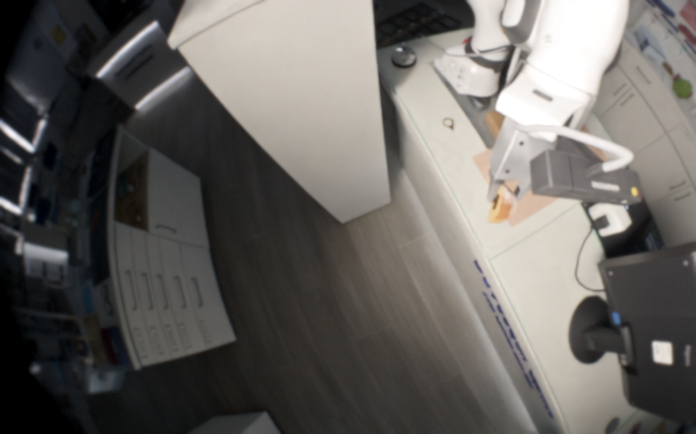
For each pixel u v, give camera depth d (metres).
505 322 0.843
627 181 0.177
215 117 1.719
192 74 1.901
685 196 1.036
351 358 1.230
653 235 0.577
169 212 0.996
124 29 0.910
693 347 0.181
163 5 1.208
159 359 0.500
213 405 0.954
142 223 0.792
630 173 0.181
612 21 0.148
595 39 0.163
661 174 1.224
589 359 0.469
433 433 1.069
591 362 0.468
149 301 0.615
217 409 0.948
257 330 1.227
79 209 0.484
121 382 0.710
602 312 0.511
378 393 1.160
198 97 1.792
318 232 1.474
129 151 0.825
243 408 0.999
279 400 1.071
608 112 1.508
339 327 1.290
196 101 1.775
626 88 1.269
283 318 1.275
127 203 0.811
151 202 0.860
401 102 0.713
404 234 1.504
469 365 1.248
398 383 1.192
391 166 1.648
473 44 0.603
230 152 1.617
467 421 1.106
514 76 0.258
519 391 1.051
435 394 1.175
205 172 1.549
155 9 1.086
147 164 0.902
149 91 1.677
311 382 1.148
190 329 0.790
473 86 0.701
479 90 0.712
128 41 1.045
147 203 0.832
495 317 0.948
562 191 0.169
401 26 1.949
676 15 0.807
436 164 0.652
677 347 0.217
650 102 1.129
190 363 1.046
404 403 1.145
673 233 1.208
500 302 0.677
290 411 1.051
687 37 0.739
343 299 1.350
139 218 0.787
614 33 0.156
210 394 0.986
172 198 1.059
